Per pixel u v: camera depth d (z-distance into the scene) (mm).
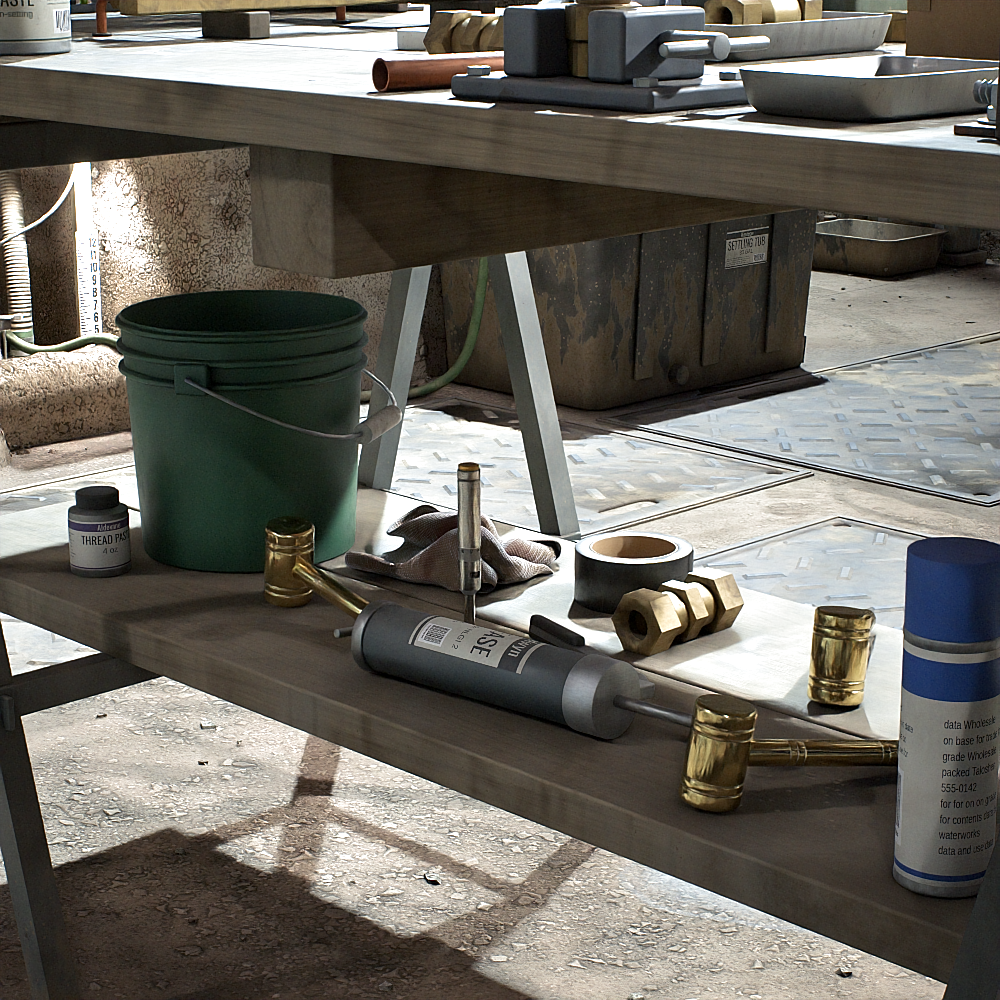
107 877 2404
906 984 2158
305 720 1926
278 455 2220
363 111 1451
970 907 1504
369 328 4762
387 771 2689
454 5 2230
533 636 2037
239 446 2209
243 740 2789
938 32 1547
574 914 2310
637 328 4548
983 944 1283
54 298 4826
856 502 3862
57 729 2828
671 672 1960
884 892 1527
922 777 1502
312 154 1542
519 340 2513
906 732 1508
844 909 1530
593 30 1362
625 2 1393
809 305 5711
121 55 1834
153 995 2144
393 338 2664
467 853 2458
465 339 4755
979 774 1497
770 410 4528
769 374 4886
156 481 2256
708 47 1336
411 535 2293
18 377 4302
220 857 2452
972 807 1501
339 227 1545
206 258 4457
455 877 2398
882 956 1513
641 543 2192
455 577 2184
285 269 1585
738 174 1240
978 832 1508
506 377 4691
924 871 1516
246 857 2451
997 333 5303
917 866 1518
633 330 4552
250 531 2236
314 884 2384
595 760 1762
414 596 2180
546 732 1821
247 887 2377
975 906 1282
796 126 1253
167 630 2078
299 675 1957
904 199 1164
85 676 2107
